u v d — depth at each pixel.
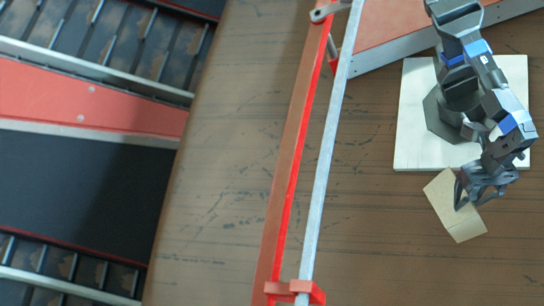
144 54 2.213
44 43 1.984
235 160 1.619
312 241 1.179
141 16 2.251
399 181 1.583
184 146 1.646
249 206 1.559
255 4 1.867
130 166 1.867
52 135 1.723
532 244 1.505
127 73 2.149
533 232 1.518
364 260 1.493
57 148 1.734
